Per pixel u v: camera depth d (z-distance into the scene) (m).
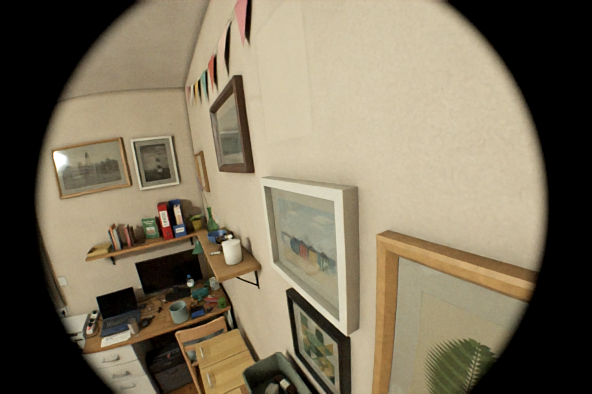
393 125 0.266
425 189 0.248
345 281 0.363
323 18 0.322
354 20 0.275
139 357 1.575
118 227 1.771
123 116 1.728
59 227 1.595
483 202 0.196
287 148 0.507
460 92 0.192
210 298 1.881
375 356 0.336
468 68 0.179
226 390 1.118
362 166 0.325
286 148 0.511
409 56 0.226
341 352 0.431
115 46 0.992
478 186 0.197
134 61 1.233
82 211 1.680
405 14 0.214
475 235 0.207
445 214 0.232
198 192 2.144
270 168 0.612
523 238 0.167
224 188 1.185
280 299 0.758
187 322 1.667
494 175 0.183
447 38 0.186
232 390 1.117
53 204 1.547
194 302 1.891
